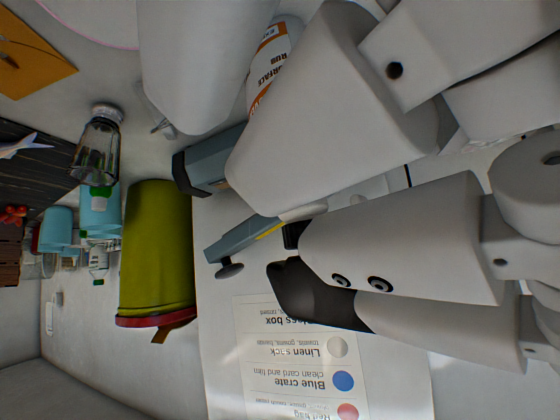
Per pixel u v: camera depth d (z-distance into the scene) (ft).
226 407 0.997
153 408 1.848
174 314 1.128
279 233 1.067
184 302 1.212
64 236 1.421
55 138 0.750
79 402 1.979
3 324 2.910
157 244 1.210
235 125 0.939
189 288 1.284
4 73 0.434
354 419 0.762
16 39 0.374
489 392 0.924
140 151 1.004
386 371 0.762
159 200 1.297
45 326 3.317
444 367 1.058
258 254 1.092
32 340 3.251
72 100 0.612
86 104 0.647
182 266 1.284
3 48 0.381
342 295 0.332
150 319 1.052
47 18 0.360
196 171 0.983
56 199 1.322
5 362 2.798
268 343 0.978
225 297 1.124
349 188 0.968
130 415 1.839
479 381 0.961
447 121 0.829
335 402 0.807
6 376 2.490
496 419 0.872
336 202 0.980
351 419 0.767
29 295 3.433
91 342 2.487
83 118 0.705
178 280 1.231
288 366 0.918
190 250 1.379
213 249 0.931
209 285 1.181
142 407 1.912
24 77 0.465
